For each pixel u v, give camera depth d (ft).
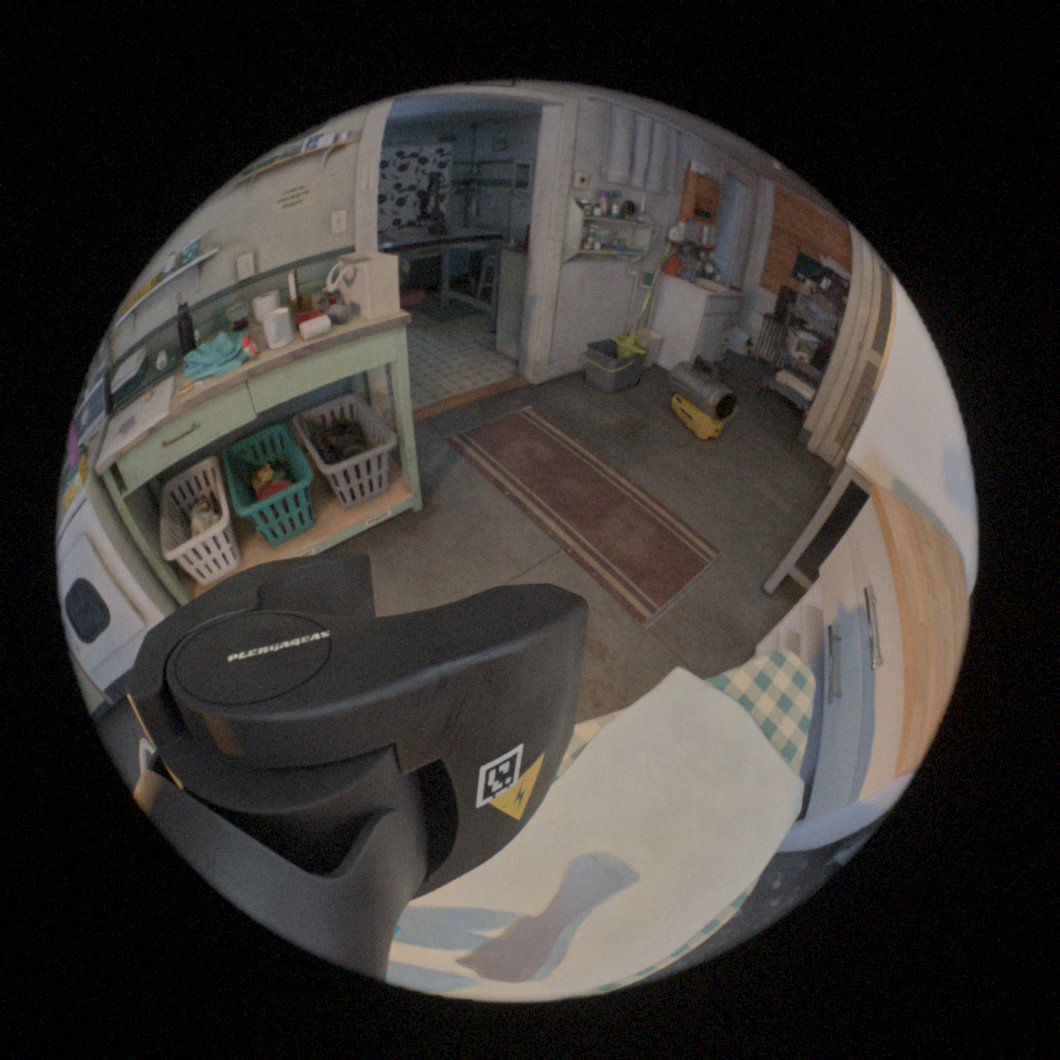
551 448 7.261
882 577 2.190
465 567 5.496
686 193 6.858
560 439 7.459
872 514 2.539
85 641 2.332
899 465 3.005
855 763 1.645
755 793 1.247
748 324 11.983
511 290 8.390
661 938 0.837
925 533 2.193
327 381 3.874
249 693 0.196
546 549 5.788
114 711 3.109
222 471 5.409
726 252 10.723
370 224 4.343
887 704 1.597
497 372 9.059
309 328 3.332
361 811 0.200
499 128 8.680
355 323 3.684
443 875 0.294
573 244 6.378
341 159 3.171
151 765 0.168
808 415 8.048
